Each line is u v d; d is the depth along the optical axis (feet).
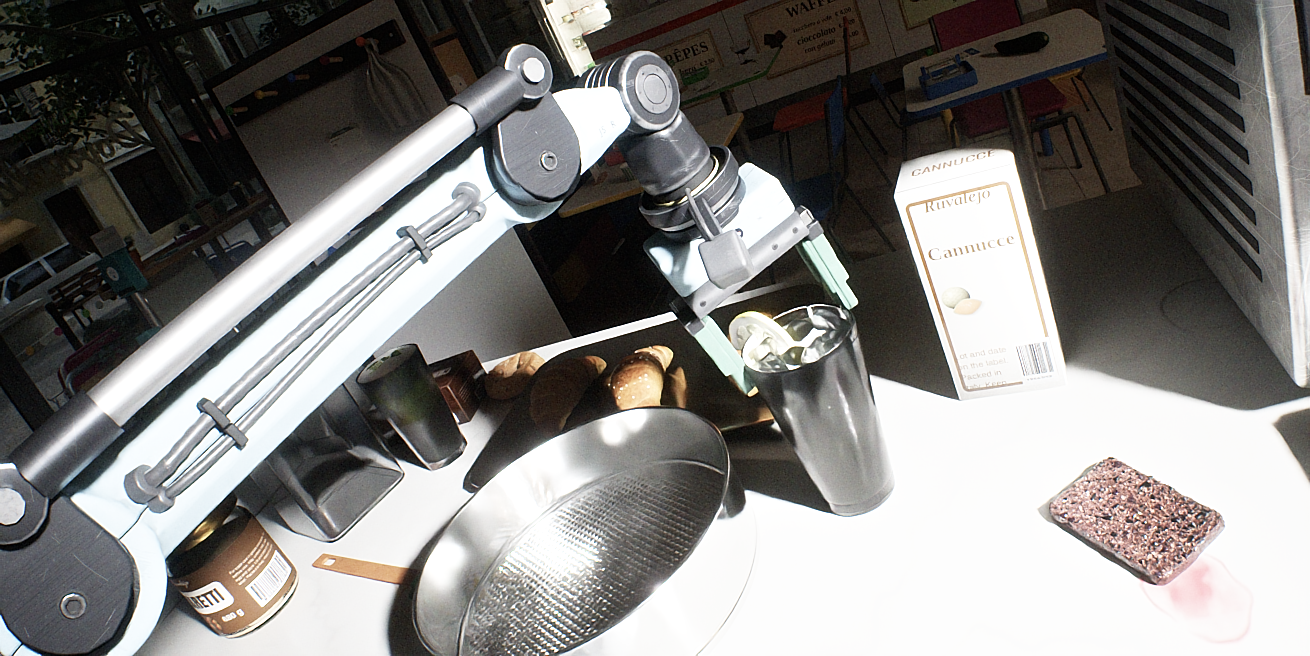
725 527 1.766
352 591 2.396
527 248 8.493
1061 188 9.939
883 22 16.460
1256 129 1.426
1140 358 2.013
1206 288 2.160
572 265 10.058
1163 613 1.362
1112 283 2.366
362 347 1.039
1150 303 2.203
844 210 12.094
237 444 0.891
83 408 0.693
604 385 3.016
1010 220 1.851
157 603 0.801
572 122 1.310
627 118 1.406
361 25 7.596
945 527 1.763
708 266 1.356
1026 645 1.420
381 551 2.553
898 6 16.265
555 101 1.207
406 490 2.877
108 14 17.005
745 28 16.964
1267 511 1.455
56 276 54.972
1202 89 1.681
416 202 1.118
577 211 8.367
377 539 2.632
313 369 0.974
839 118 8.258
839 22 16.587
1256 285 1.674
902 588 1.655
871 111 16.624
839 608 1.670
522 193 1.171
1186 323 2.062
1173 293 2.201
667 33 17.277
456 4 24.558
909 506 1.865
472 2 23.431
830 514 1.942
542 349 3.614
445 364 3.350
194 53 46.644
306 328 0.949
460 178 1.161
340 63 7.762
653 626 1.587
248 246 17.142
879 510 1.891
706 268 1.357
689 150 1.516
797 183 9.377
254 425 0.914
